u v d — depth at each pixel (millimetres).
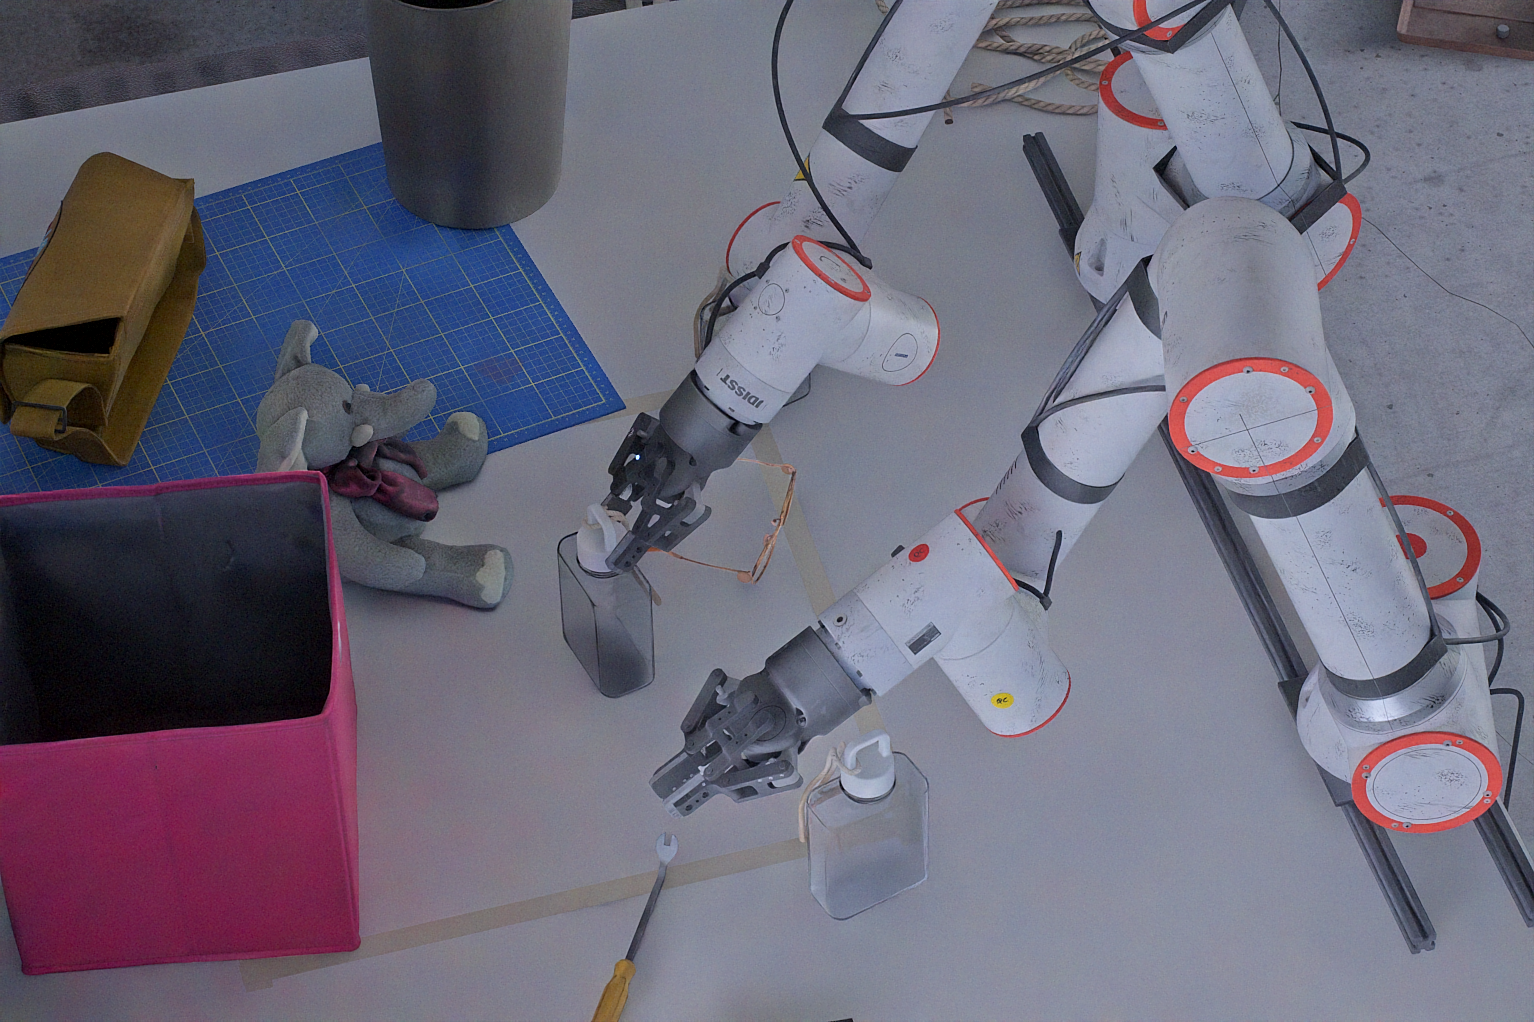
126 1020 3309
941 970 3329
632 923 3369
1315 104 5498
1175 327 2973
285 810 3229
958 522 3183
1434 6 5626
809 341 3369
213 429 3781
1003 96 4079
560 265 3935
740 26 4184
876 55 3454
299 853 3267
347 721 3369
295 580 3427
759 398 3387
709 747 3225
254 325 3879
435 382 3819
